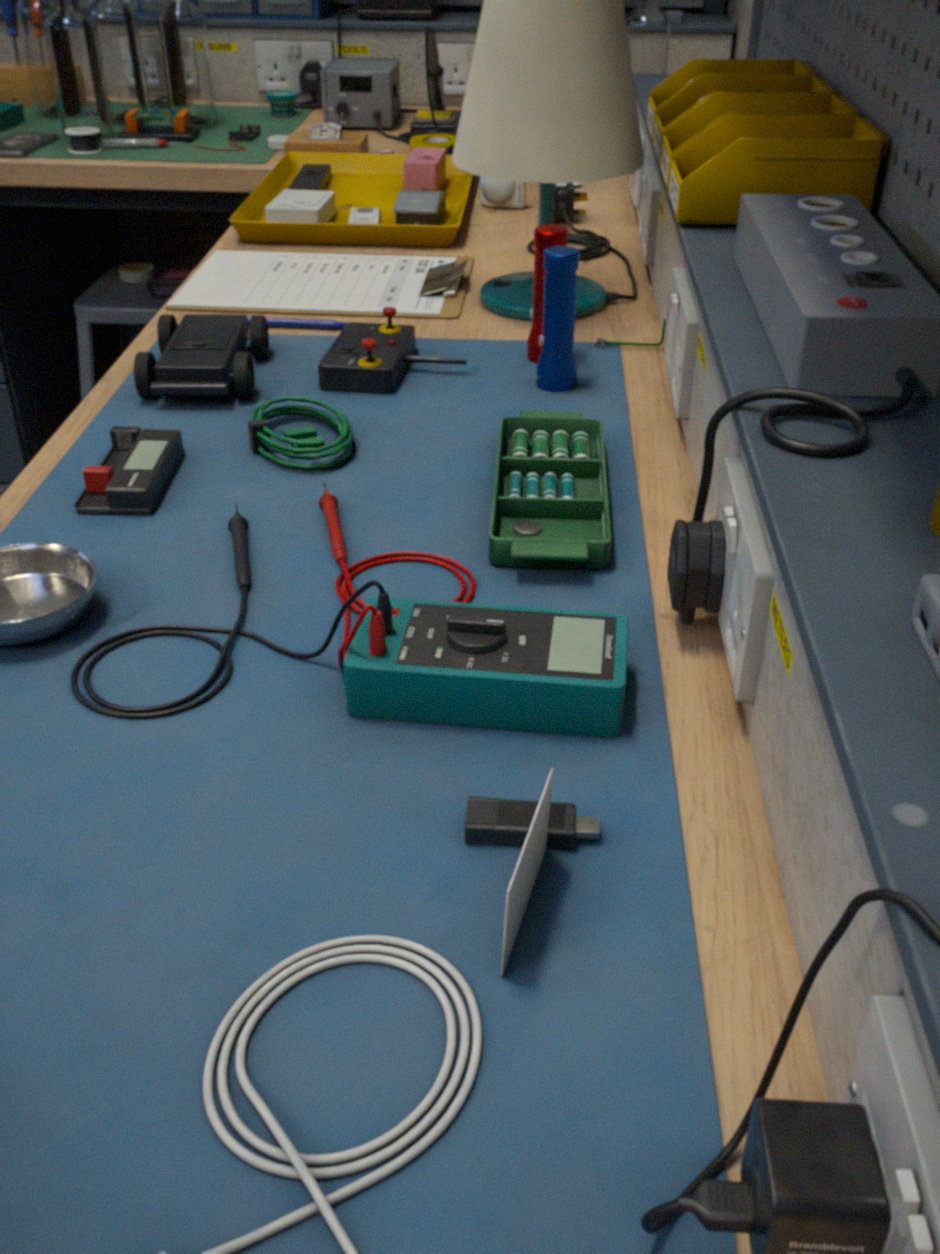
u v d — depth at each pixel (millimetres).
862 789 436
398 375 1128
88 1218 445
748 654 659
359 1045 508
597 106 1162
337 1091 489
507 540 829
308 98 2323
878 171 1067
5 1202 450
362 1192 453
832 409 704
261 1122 477
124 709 699
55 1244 437
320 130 1896
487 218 1635
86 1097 487
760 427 707
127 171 1890
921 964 369
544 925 564
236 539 854
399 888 583
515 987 533
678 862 599
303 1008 524
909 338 724
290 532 885
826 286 768
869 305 736
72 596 793
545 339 1097
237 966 543
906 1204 346
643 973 541
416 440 1023
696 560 734
